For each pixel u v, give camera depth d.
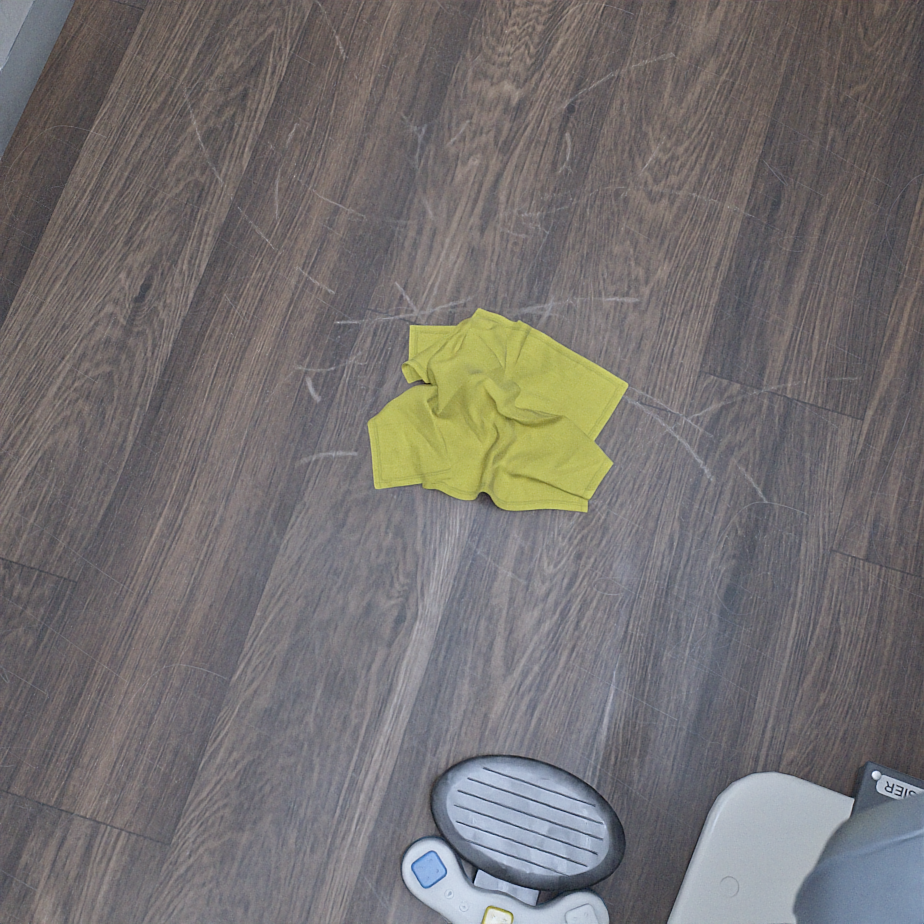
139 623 1.407
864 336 1.525
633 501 1.462
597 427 1.481
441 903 1.289
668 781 1.379
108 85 1.584
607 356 1.508
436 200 1.556
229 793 1.362
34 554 1.424
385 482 1.456
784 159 1.586
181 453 1.460
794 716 1.402
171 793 1.360
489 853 1.308
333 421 1.476
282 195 1.551
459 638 1.414
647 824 1.367
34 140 1.560
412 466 1.460
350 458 1.465
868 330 1.528
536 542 1.445
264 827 1.354
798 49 1.628
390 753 1.378
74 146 1.560
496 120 1.588
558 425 1.463
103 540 1.431
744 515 1.462
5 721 1.374
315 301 1.515
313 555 1.433
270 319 1.508
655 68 1.614
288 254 1.531
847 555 1.453
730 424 1.490
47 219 1.533
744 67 1.619
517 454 1.462
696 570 1.443
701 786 1.379
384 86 1.595
